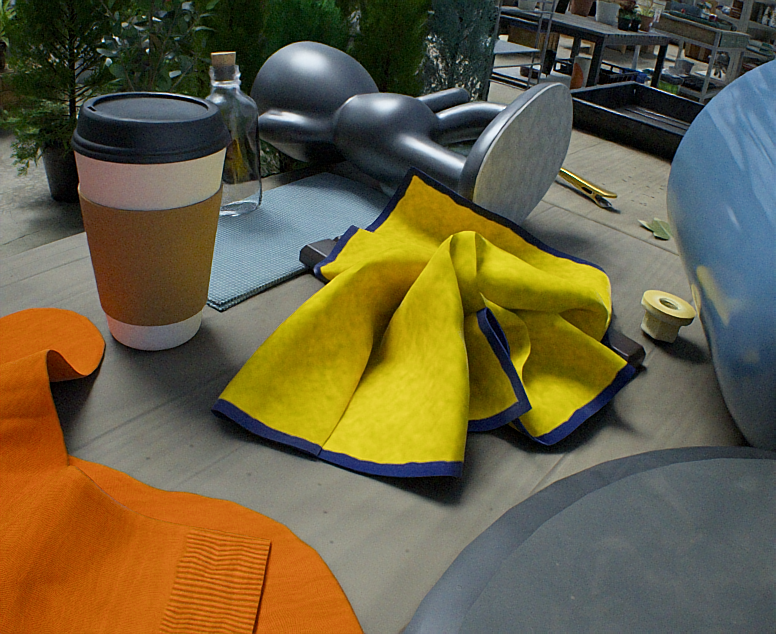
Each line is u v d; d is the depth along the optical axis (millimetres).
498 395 285
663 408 319
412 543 232
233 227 422
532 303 298
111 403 272
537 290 297
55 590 183
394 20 2149
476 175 392
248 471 251
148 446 254
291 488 247
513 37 6926
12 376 234
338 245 381
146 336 298
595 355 298
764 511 201
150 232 265
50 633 173
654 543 186
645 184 636
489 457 275
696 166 300
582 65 3778
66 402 268
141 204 258
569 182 579
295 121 487
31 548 184
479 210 399
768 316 228
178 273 283
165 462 248
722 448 232
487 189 405
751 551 185
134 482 233
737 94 287
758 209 246
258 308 350
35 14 2013
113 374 288
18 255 365
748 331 238
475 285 281
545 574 173
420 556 227
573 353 303
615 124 761
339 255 376
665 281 447
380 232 409
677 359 361
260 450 262
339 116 480
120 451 249
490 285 295
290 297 363
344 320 297
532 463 275
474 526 242
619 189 607
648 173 672
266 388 274
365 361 302
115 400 274
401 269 306
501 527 190
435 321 278
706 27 5222
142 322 291
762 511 201
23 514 195
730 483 212
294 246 407
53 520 193
